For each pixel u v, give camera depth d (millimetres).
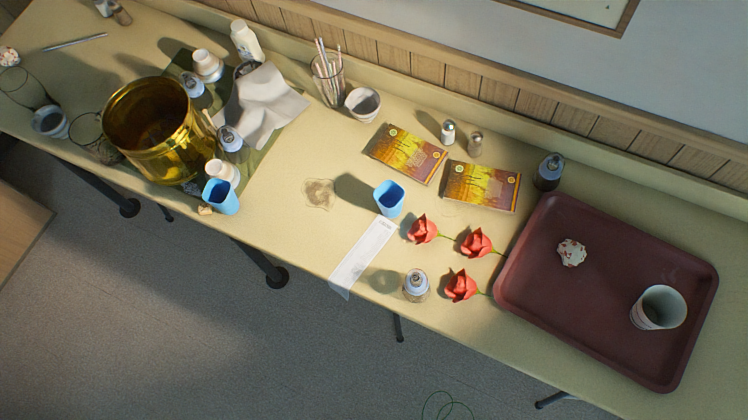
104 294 2268
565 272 1231
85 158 1450
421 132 1405
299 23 1392
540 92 1178
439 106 1400
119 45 1594
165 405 2075
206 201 1259
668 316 1130
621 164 1266
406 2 1150
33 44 1620
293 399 2049
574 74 1113
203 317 2198
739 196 1181
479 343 1188
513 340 1185
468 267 1256
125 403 2089
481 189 1310
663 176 1234
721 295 1190
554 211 1290
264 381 2082
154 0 1590
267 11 1410
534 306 1206
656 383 1117
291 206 1350
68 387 2129
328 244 1304
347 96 1465
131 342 2180
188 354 2144
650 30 934
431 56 1239
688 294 1192
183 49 1569
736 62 913
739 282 1198
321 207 1342
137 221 2389
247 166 1402
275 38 1470
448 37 1189
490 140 1381
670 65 981
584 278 1222
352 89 1473
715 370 1132
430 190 1339
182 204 1375
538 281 1227
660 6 884
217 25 1552
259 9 1418
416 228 1260
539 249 1256
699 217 1262
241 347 2140
